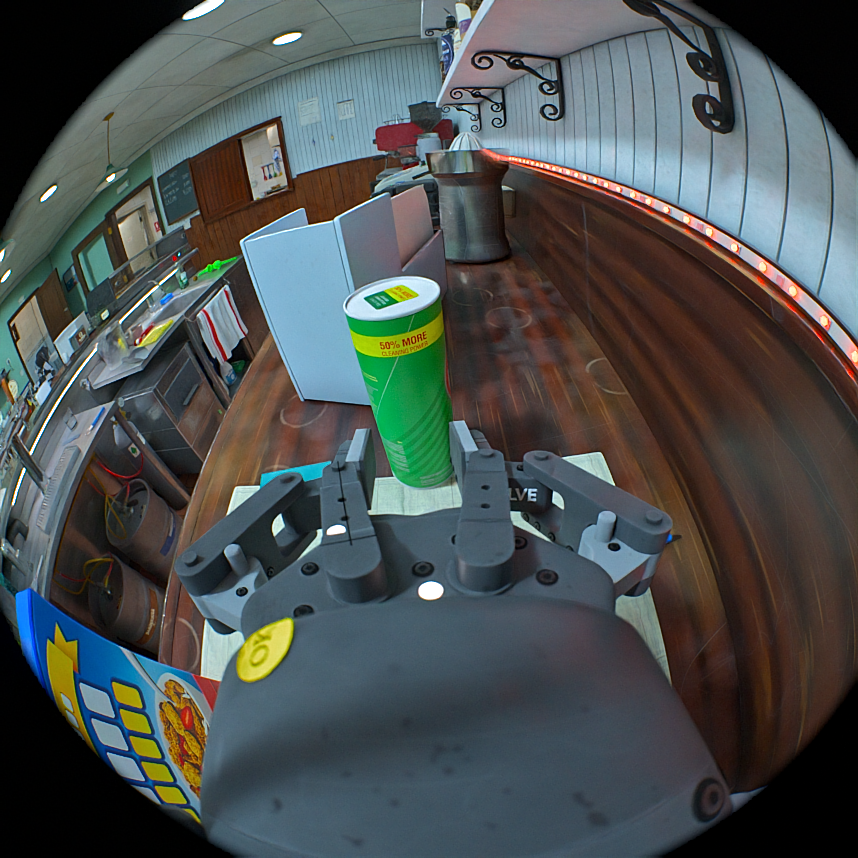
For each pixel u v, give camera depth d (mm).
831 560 85
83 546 819
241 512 89
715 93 95
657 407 329
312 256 276
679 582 228
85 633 66
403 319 202
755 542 173
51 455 696
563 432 360
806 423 125
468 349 477
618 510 84
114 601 760
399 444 281
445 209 644
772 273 136
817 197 64
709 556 233
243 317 1981
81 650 53
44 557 366
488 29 193
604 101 259
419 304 211
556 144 453
